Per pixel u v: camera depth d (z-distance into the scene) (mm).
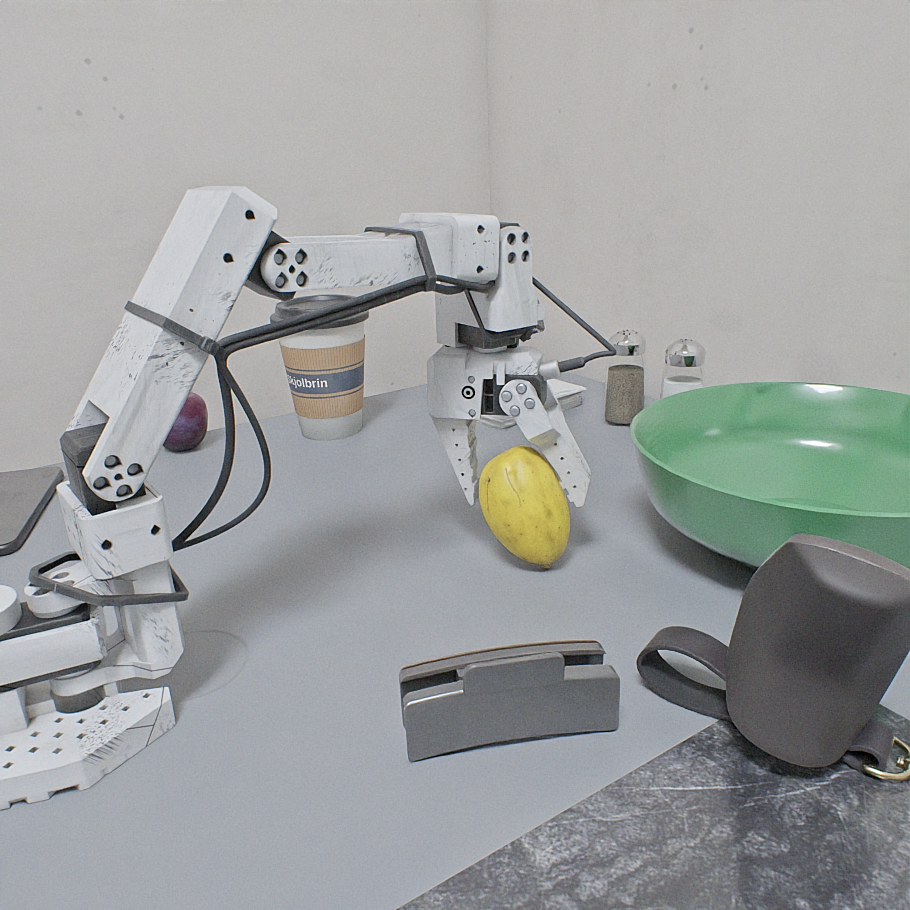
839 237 613
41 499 608
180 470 677
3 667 334
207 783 336
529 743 350
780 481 569
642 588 468
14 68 684
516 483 462
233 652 424
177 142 771
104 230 757
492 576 488
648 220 773
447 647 420
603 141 799
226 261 337
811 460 575
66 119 715
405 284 382
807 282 645
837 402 574
